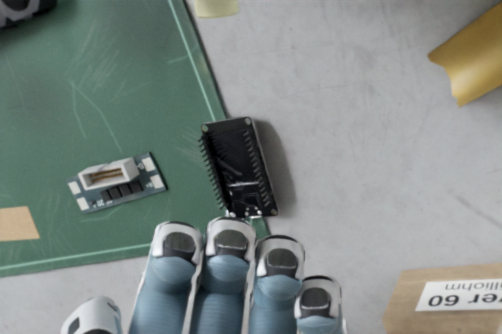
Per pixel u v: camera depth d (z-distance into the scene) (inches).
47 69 13.31
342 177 11.58
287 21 10.89
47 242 15.31
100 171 13.61
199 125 12.31
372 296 12.29
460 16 9.78
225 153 12.08
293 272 7.11
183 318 8.47
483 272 10.84
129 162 13.10
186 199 13.14
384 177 11.25
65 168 14.18
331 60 10.83
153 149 12.99
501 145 10.25
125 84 12.66
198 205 13.07
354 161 11.36
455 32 9.89
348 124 11.14
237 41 11.41
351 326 12.76
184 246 7.24
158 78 12.29
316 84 11.10
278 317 8.34
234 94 11.84
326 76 10.97
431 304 10.40
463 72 10.04
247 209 12.39
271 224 12.62
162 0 11.62
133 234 14.11
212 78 11.84
